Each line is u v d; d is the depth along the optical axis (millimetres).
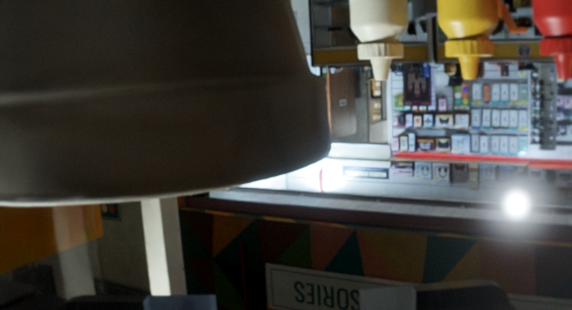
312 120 287
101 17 226
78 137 217
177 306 178
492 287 150
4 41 228
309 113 284
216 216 5242
